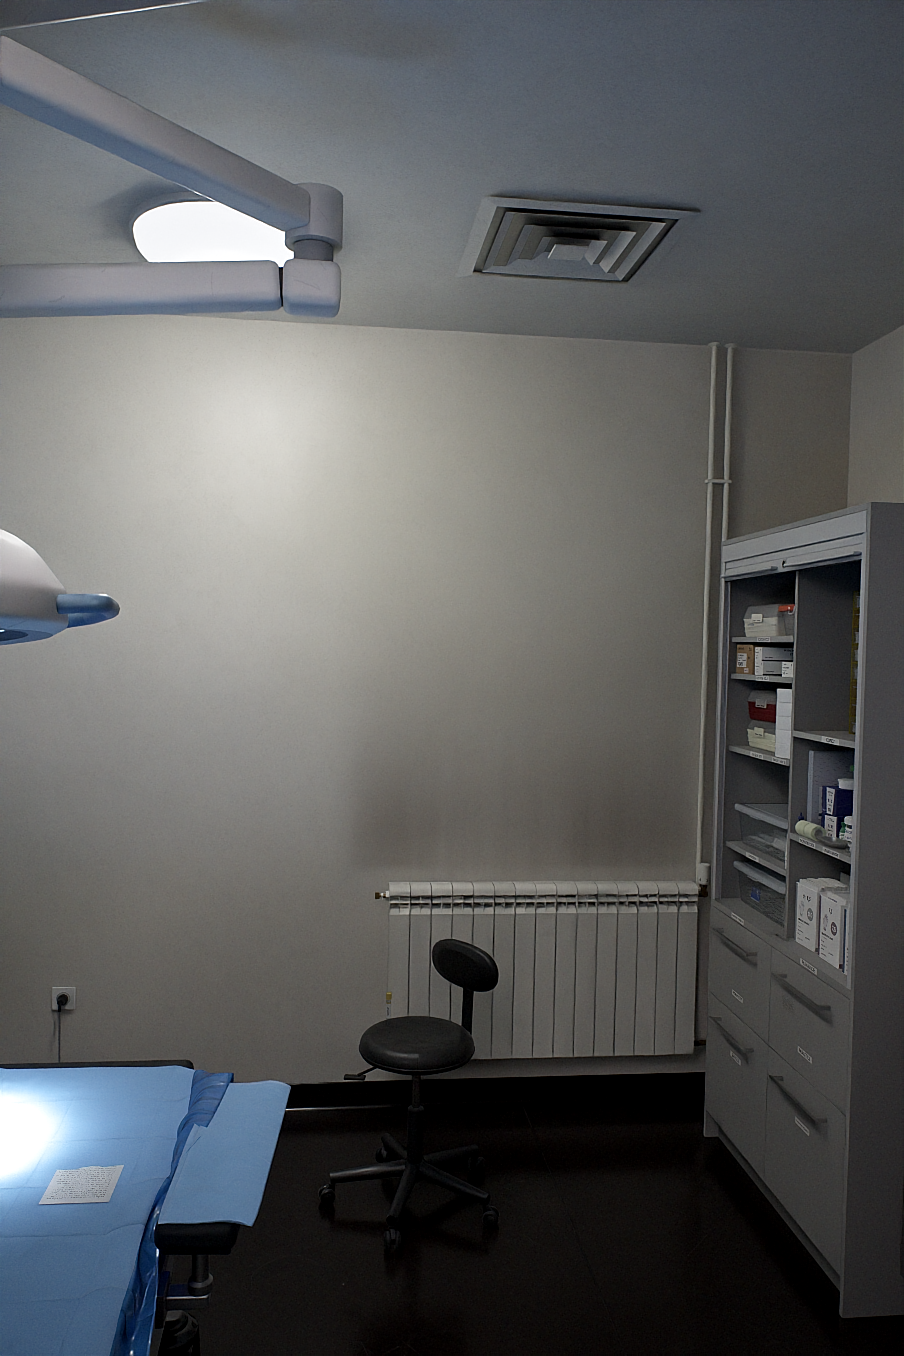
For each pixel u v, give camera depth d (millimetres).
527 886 3888
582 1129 3813
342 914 3920
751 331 3817
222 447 3807
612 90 2196
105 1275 1658
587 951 3905
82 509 3758
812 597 3204
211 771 3845
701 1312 2769
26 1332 1542
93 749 3793
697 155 2475
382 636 3899
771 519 4056
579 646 3987
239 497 3821
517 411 3927
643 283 3343
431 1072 3115
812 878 3204
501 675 3956
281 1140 3679
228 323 3793
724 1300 2823
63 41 2059
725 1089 3591
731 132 2363
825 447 4071
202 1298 1777
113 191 2743
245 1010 3891
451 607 3925
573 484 3961
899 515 2695
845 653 3223
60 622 966
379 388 3864
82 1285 1653
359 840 3917
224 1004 3881
